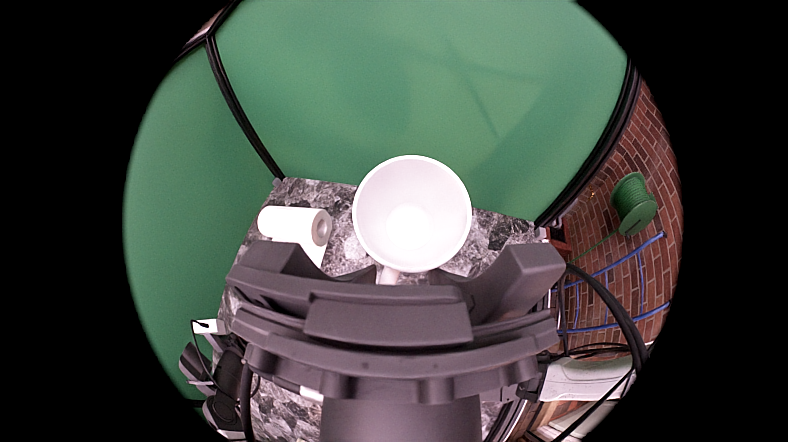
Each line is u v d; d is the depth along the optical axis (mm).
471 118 267
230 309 347
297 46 172
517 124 239
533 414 467
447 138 324
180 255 199
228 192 387
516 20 78
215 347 115
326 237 457
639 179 233
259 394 205
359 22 140
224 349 130
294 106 316
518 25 84
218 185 339
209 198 311
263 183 542
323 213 432
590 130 157
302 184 591
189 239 240
